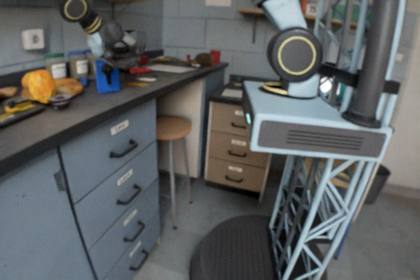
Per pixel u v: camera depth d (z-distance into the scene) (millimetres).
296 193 882
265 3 521
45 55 875
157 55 1980
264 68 1855
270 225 1039
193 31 1921
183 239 1366
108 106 667
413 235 1358
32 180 458
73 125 528
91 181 658
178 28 1950
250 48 1829
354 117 437
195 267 909
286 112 459
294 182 799
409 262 1151
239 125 1522
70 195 588
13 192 414
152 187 1059
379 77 388
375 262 1187
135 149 865
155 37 1917
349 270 1155
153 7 1778
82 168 614
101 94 790
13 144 417
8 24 772
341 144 446
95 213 696
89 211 667
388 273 1102
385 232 1411
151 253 1252
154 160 1031
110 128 701
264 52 1806
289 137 452
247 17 1741
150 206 1072
